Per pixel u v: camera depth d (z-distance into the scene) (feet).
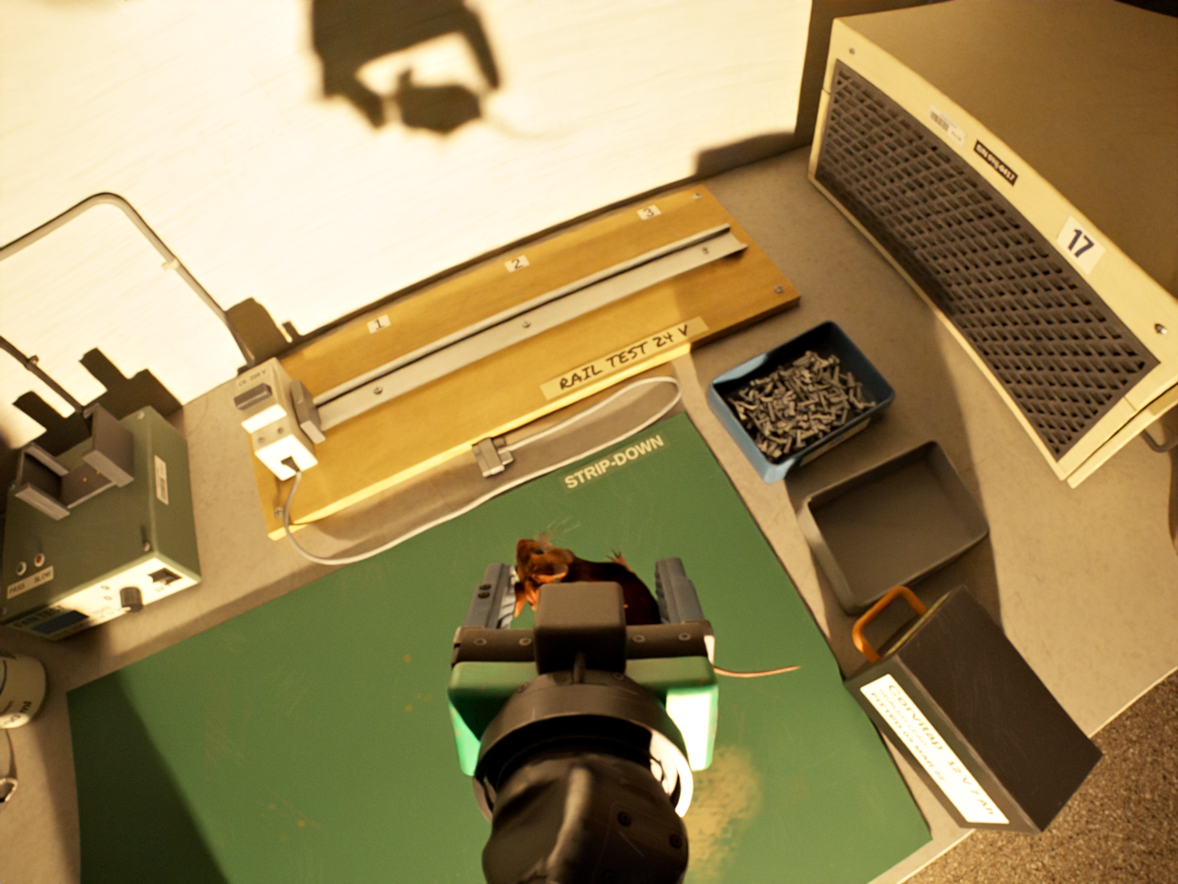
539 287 1.934
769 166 2.168
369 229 1.767
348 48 1.287
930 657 1.077
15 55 0.958
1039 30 1.475
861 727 1.314
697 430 1.710
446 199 1.805
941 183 1.486
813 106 2.057
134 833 1.297
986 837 3.251
